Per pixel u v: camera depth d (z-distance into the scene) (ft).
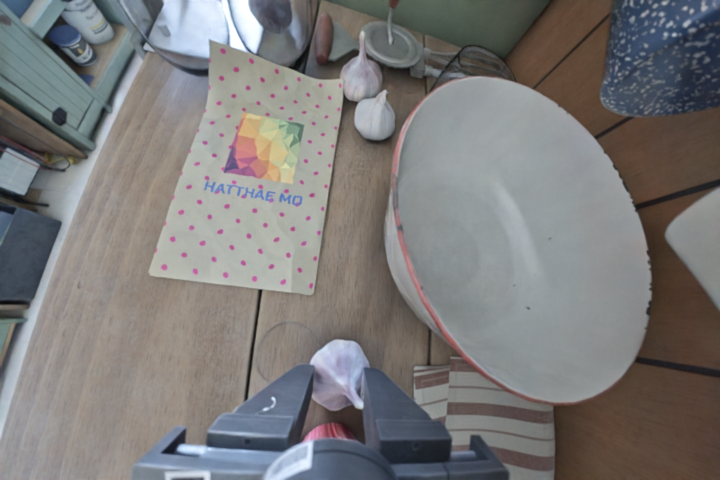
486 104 0.571
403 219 0.761
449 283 0.804
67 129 2.667
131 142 0.647
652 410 0.541
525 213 0.798
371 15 1.089
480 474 0.252
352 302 0.714
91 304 0.537
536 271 0.763
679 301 0.522
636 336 0.455
